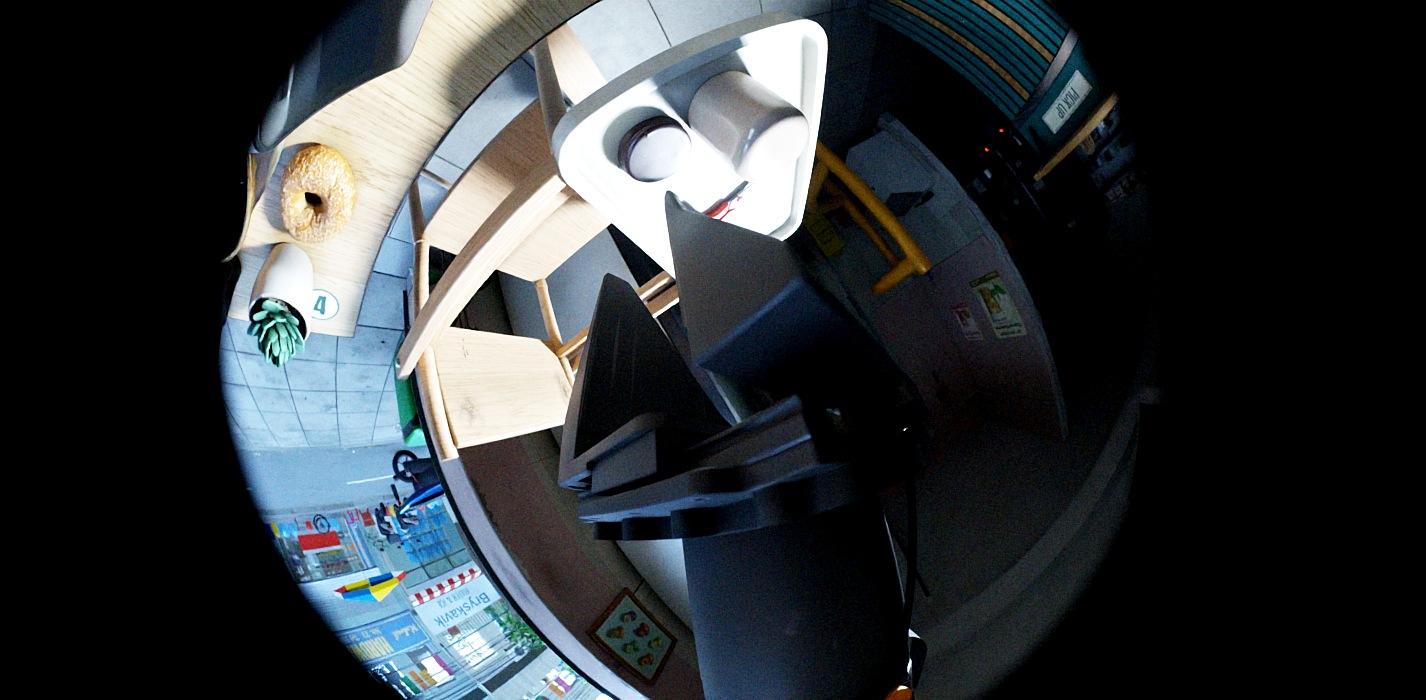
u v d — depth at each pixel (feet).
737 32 0.437
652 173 0.774
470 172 0.964
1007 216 7.449
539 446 2.742
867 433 0.244
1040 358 3.320
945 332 7.550
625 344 0.336
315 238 0.214
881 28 2.307
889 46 2.742
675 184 0.948
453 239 1.200
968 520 3.822
